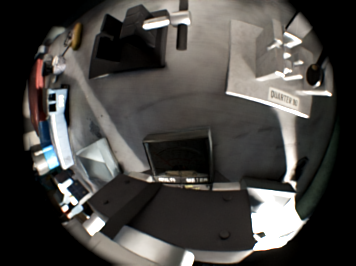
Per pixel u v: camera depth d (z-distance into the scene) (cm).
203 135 10.5
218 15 10.1
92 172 16.4
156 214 6.5
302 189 11.3
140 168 16.8
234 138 12.9
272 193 9.9
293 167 11.4
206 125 13.4
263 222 14.5
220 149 13.6
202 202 7.6
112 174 15.3
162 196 8.5
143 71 13.7
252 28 8.7
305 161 10.6
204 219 5.9
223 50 11.2
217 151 13.7
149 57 11.8
